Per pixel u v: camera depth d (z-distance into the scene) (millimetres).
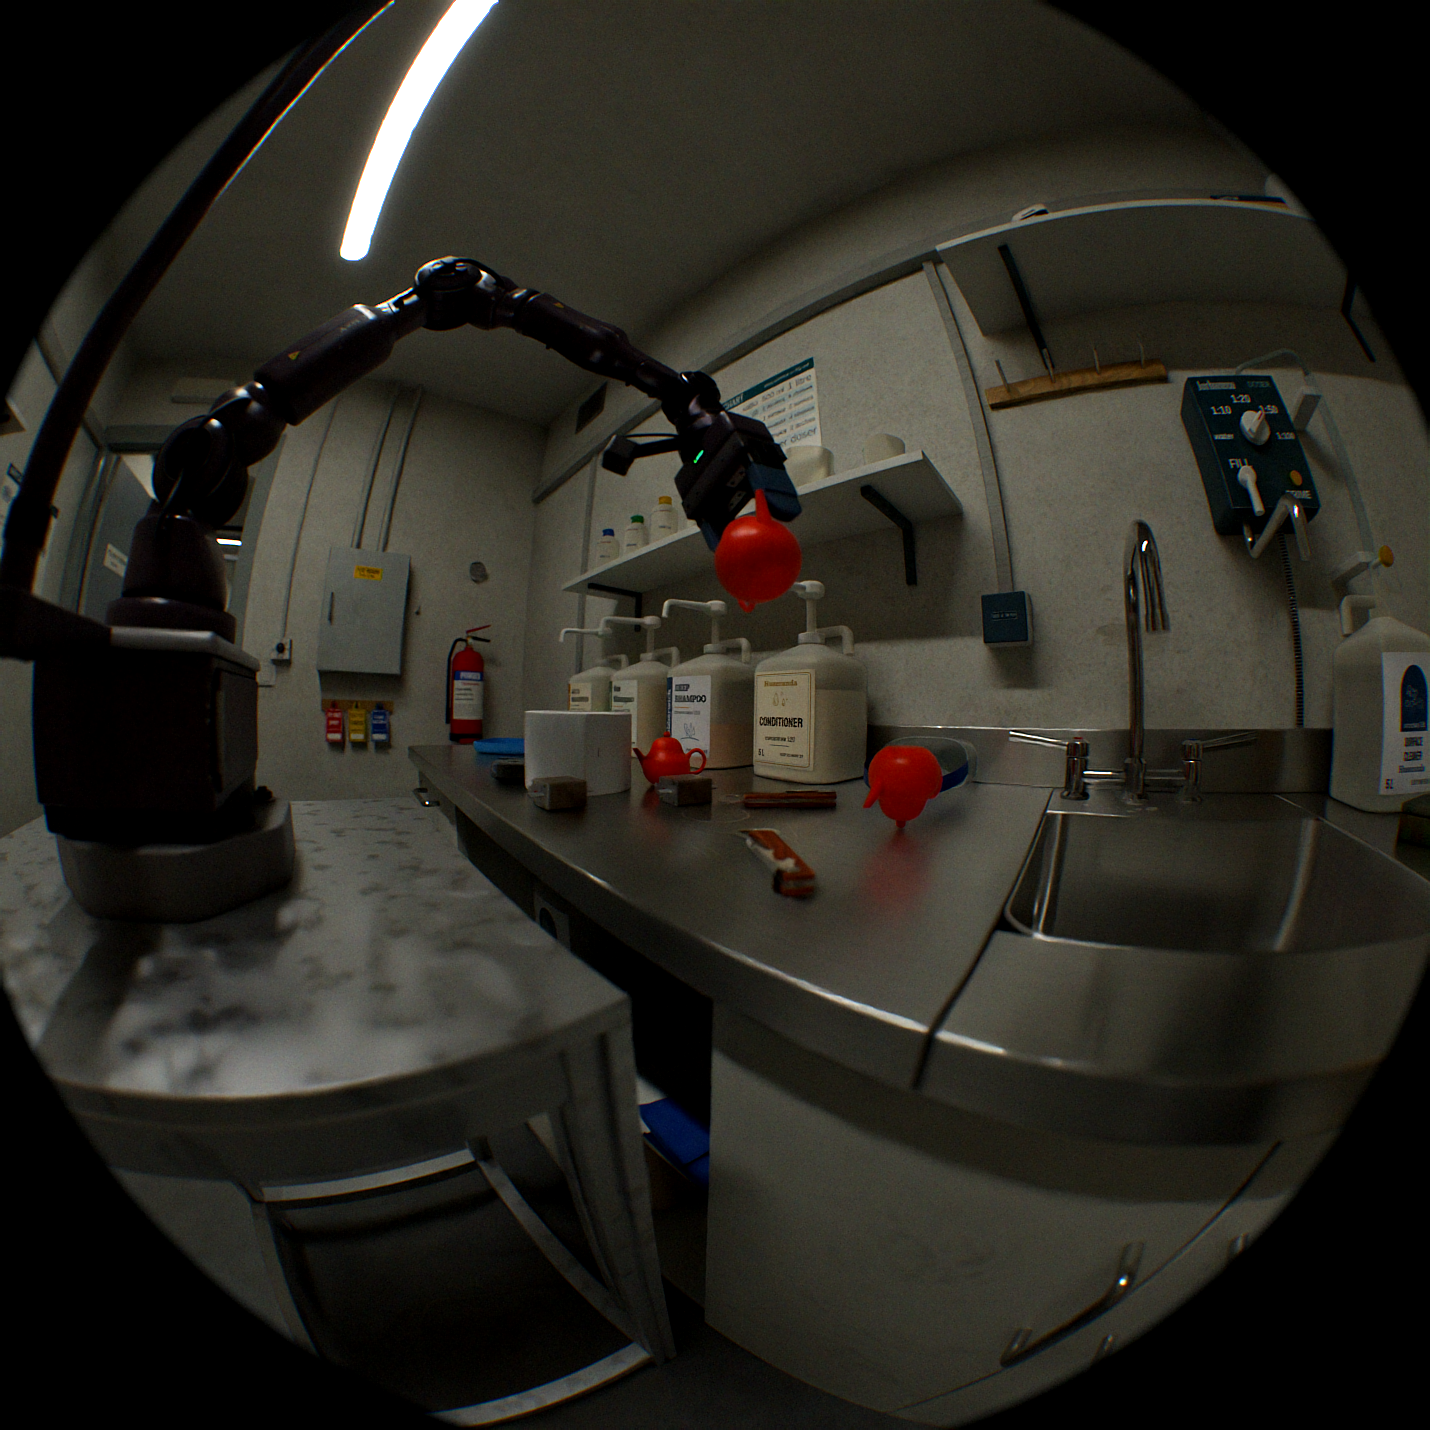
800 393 932
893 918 219
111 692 100
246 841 185
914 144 508
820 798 508
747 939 205
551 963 206
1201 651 397
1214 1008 70
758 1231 187
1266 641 309
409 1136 97
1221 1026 59
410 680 1674
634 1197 171
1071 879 392
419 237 756
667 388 391
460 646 1835
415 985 161
